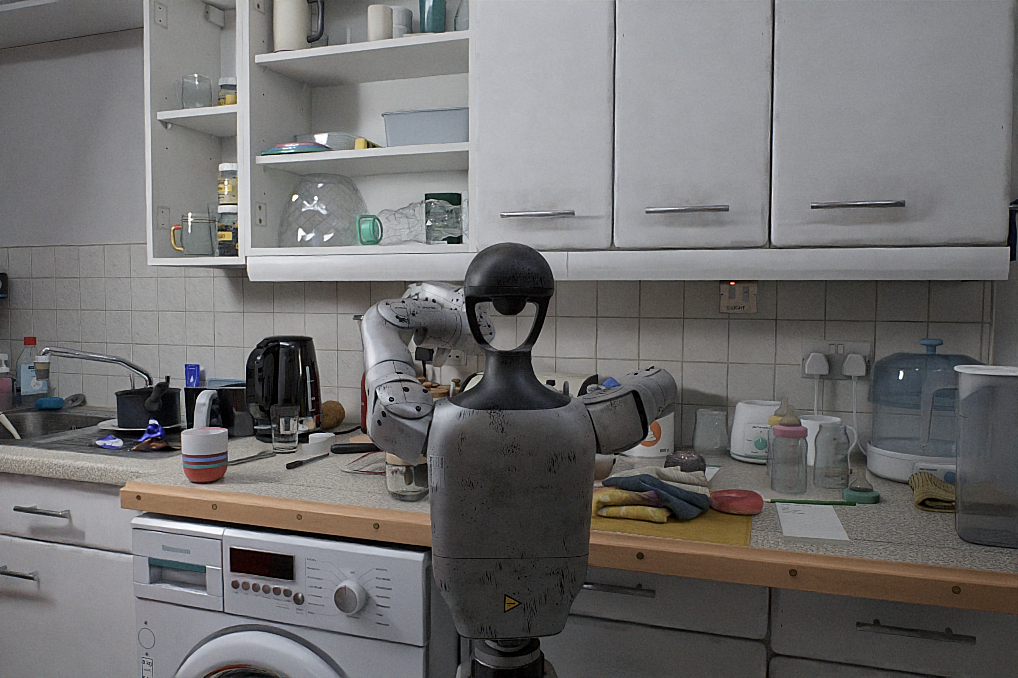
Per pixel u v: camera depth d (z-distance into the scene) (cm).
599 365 189.6
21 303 251.3
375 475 153.0
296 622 132.5
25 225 250.0
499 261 92.7
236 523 140.3
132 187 234.7
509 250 94.0
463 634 94.9
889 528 118.9
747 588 121.1
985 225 134.7
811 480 150.2
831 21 141.1
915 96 137.2
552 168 159.7
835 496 138.2
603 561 115.0
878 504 132.8
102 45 235.7
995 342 162.2
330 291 213.0
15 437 219.1
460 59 183.7
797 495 138.8
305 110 207.0
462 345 119.1
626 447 99.3
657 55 151.6
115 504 162.4
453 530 93.0
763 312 176.5
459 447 92.2
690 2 149.0
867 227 141.0
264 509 134.3
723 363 180.0
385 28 180.5
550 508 93.8
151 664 144.0
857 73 140.1
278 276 183.7
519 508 93.3
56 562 169.0
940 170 136.6
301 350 185.9
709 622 123.3
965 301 162.9
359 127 205.6
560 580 95.0
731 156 148.1
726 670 122.8
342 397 213.5
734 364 179.1
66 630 169.1
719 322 179.7
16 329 252.6
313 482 146.9
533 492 93.2
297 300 216.6
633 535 115.0
